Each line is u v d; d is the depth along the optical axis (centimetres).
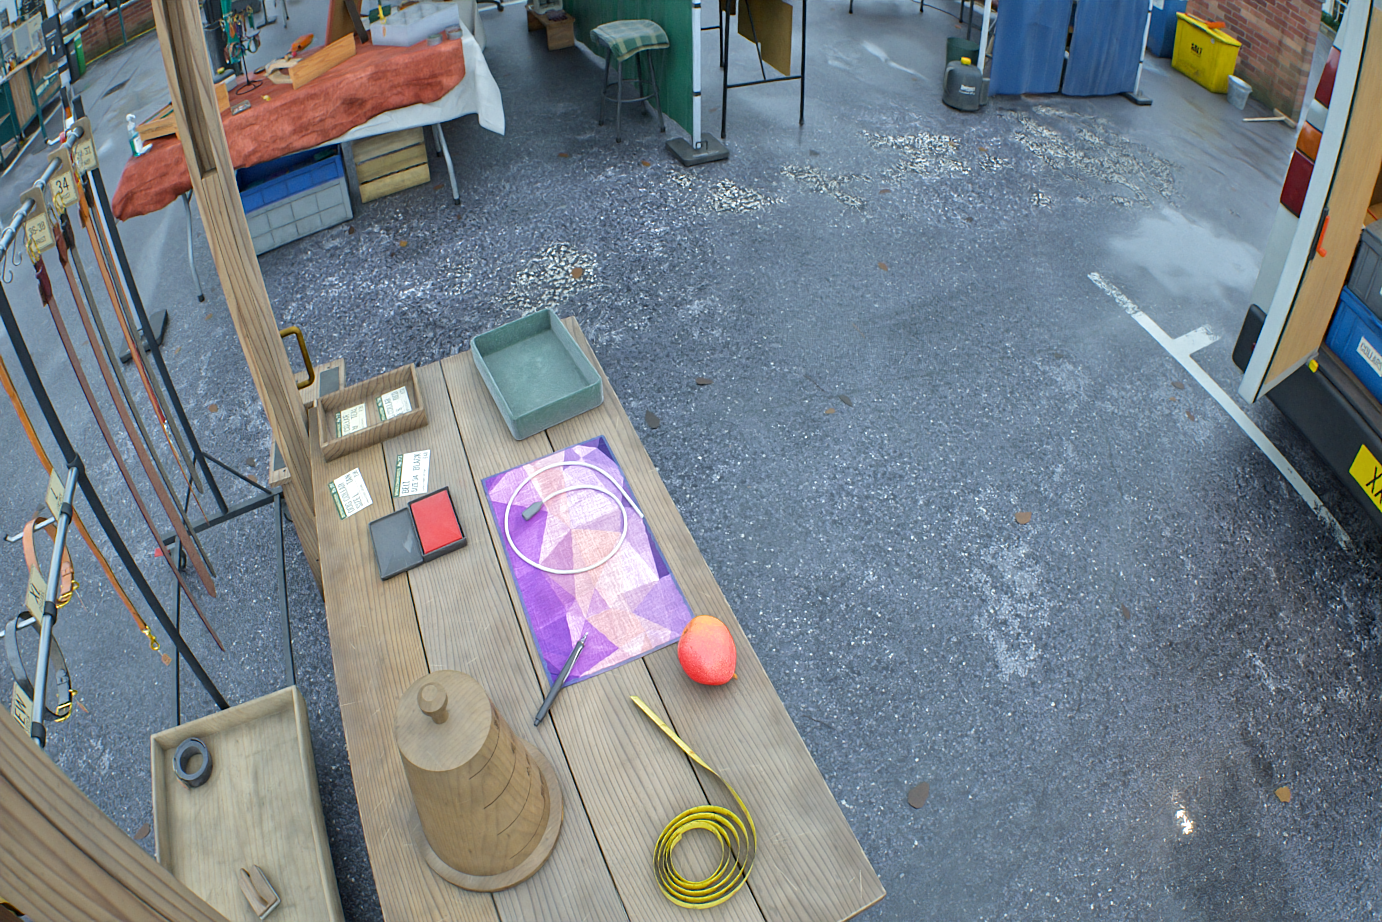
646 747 92.7
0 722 21.2
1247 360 215.7
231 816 144.0
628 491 120.2
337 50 293.1
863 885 80.1
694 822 84.5
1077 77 466.7
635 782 89.6
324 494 120.5
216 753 154.1
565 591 108.0
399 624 104.1
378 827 84.2
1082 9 428.6
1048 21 425.5
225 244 103.2
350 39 297.5
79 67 828.1
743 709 96.0
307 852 140.9
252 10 792.4
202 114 91.9
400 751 70.0
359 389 133.9
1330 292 160.7
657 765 91.1
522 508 118.1
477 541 114.1
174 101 85.8
